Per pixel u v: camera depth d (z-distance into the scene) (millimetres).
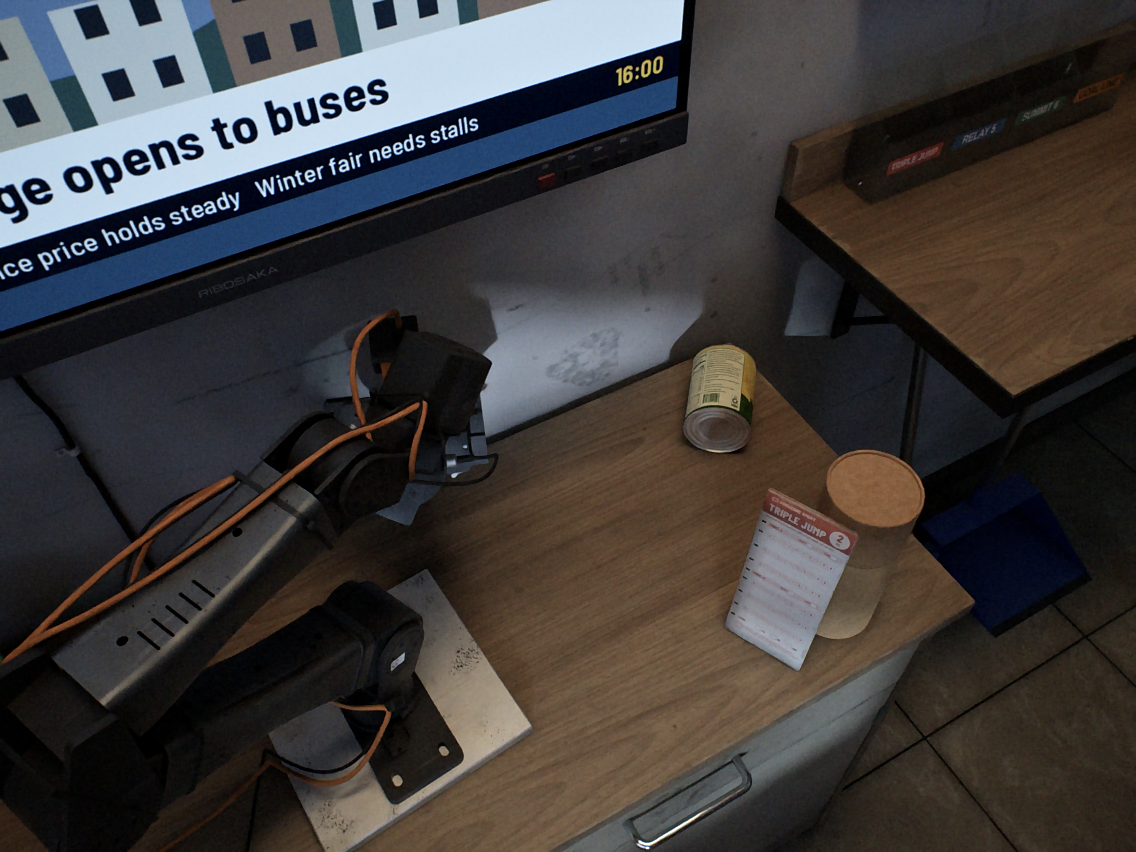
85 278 578
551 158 692
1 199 522
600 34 642
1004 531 1911
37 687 545
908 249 998
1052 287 954
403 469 656
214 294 628
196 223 590
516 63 625
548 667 909
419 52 585
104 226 562
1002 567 1857
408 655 792
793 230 1061
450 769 830
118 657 540
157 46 508
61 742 524
